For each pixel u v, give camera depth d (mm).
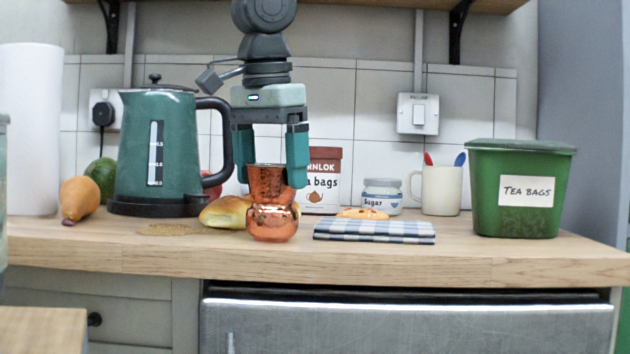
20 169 1025
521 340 836
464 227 1131
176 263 830
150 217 1102
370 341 836
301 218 1185
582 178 1161
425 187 1309
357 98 1430
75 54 1432
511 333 836
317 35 1431
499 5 1321
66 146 1436
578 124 1187
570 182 1222
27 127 1026
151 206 1090
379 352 837
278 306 835
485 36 1431
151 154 1103
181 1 1427
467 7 1292
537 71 1435
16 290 881
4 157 621
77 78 1427
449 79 1428
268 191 876
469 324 835
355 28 1430
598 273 832
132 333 884
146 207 1089
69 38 1430
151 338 884
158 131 1106
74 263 831
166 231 934
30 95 1024
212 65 1426
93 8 1427
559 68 1290
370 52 1433
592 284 832
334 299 856
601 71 1076
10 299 882
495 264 831
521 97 1438
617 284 832
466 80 1428
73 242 829
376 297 897
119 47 1432
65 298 882
